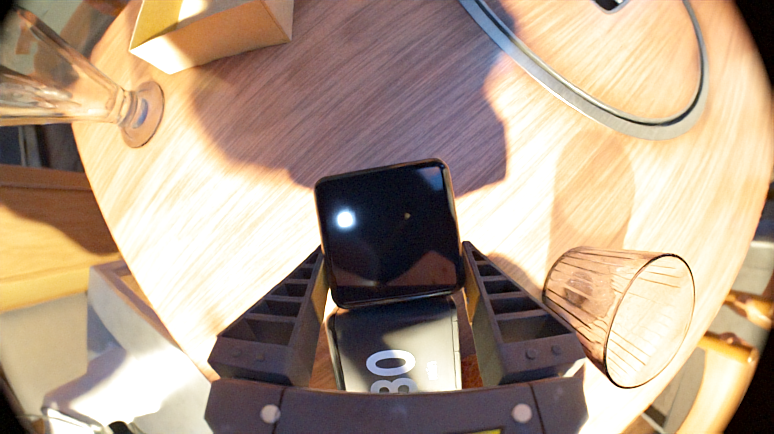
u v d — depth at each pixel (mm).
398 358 133
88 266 755
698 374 503
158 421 413
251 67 215
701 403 199
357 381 134
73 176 746
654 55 181
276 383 90
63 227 621
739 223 165
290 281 128
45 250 548
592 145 190
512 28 196
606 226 189
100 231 802
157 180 223
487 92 198
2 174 391
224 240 216
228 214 215
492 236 198
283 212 211
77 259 698
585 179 191
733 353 161
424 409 67
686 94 177
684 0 169
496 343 90
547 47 194
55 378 549
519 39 196
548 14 193
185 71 221
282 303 117
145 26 176
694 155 176
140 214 225
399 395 73
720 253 170
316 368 209
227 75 217
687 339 174
